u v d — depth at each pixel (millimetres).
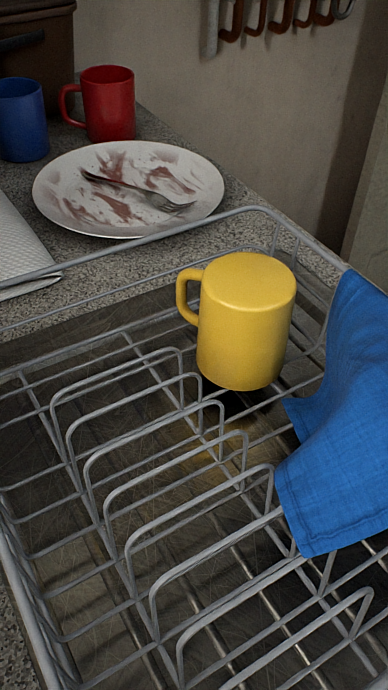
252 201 754
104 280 625
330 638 367
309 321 589
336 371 432
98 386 486
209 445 354
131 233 661
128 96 816
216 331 448
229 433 361
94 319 573
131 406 502
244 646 339
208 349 469
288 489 331
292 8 1193
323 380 485
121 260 653
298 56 1360
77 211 716
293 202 1689
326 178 1699
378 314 415
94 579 391
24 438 475
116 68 844
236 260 461
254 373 469
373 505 313
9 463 457
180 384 448
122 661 332
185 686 323
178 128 1310
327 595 387
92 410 498
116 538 413
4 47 795
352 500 316
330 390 463
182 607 379
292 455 352
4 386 516
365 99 1573
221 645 360
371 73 1523
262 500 437
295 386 490
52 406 386
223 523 424
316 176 1669
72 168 778
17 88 810
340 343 429
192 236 691
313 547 306
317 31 1343
